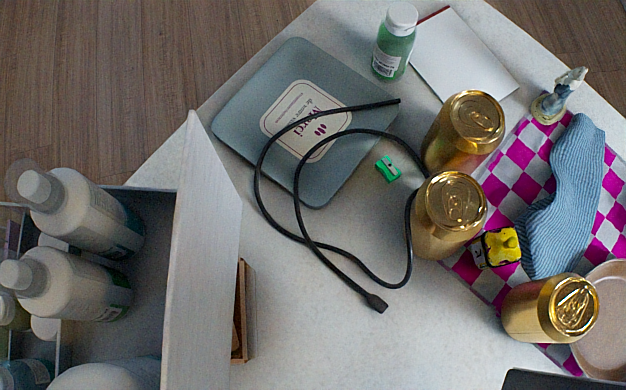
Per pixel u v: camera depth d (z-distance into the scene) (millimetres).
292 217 542
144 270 370
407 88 582
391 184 552
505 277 524
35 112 1684
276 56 574
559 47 1760
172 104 1686
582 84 588
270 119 567
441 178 437
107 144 1649
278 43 597
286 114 568
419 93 581
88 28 1776
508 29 607
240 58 1731
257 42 1748
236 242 365
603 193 548
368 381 498
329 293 522
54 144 1650
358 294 521
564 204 514
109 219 304
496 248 471
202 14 1782
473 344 507
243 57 1732
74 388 214
